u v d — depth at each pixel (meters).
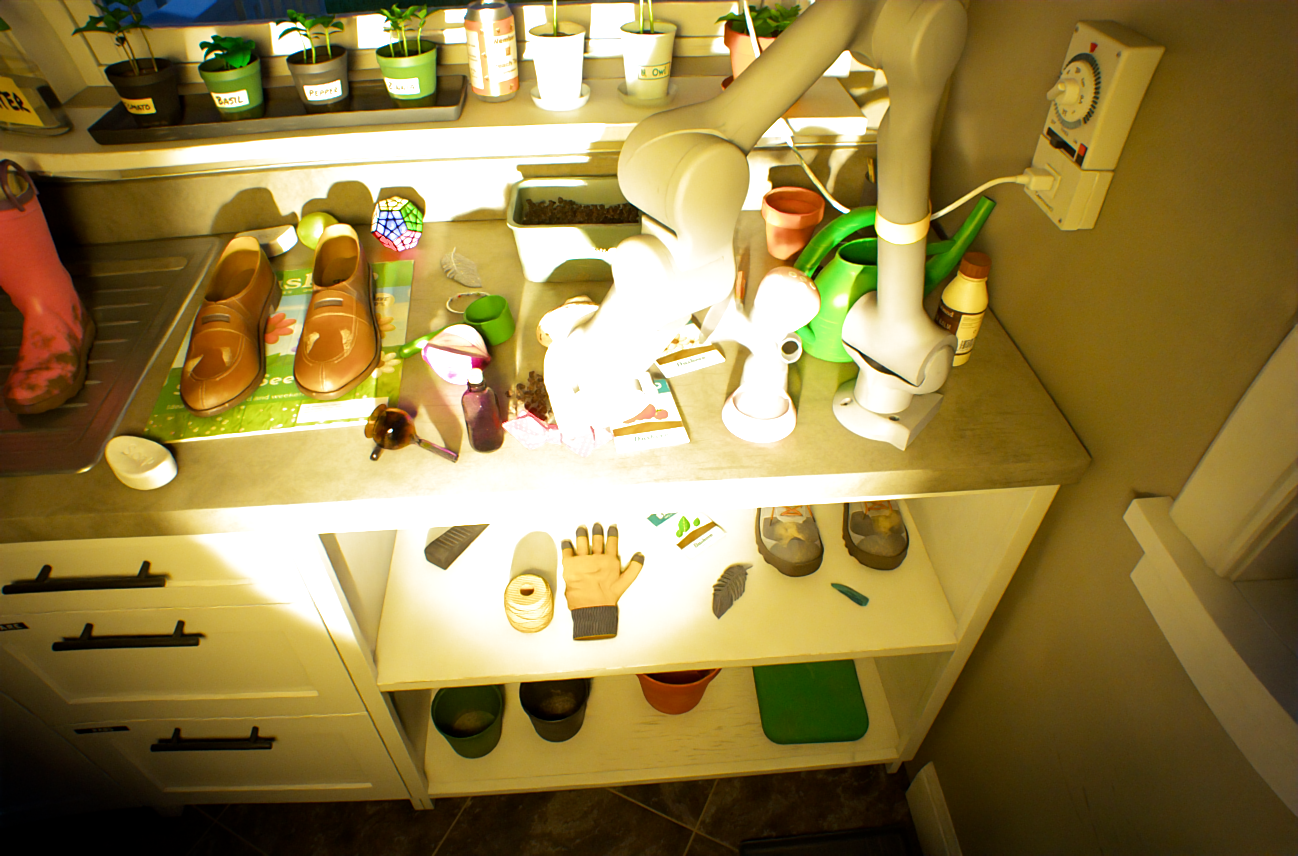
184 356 1.002
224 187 1.191
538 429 0.852
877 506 1.289
